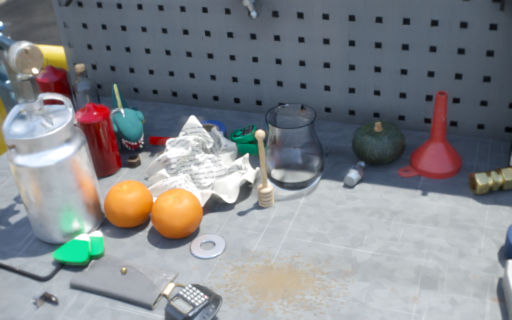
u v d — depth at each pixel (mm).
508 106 905
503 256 718
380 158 864
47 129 736
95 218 808
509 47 841
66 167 750
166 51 1064
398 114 953
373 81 938
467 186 833
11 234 827
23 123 751
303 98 996
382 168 883
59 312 702
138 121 929
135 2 1010
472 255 724
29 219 800
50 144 737
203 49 1013
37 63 702
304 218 806
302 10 917
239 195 858
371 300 680
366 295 687
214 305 674
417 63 899
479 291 677
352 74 944
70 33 1090
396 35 888
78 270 758
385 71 923
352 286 700
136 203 791
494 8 821
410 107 940
